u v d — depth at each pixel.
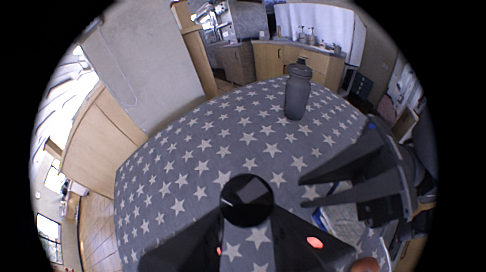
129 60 0.207
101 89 0.260
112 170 0.706
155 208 0.281
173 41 0.259
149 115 0.485
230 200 0.100
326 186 0.221
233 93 0.470
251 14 0.573
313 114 0.329
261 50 0.951
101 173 0.622
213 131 0.367
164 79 0.394
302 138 0.292
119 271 0.697
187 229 0.058
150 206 0.287
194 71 0.447
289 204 0.225
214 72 2.773
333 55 0.412
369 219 0.057
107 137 0.516
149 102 0.435
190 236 0.050
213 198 0.265
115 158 0.671
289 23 0.604
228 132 0.351
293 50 0.656
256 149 0.303
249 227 0.093
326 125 0.298
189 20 0.292
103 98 0.324
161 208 0.277
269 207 0.092
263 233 0.210
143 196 0.309
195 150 0.344
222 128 0.365
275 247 0.082
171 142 0.391
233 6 0.424
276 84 0.462
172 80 0.423
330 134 0.280
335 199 0.072
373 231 0.124
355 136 0.256
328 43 0.493
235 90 0.483
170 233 0.241
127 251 0.225
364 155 0.054
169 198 0.287
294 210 0.217
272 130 0.323
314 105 0.351
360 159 0.060
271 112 0.362
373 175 0.054
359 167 0.070
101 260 0.757
